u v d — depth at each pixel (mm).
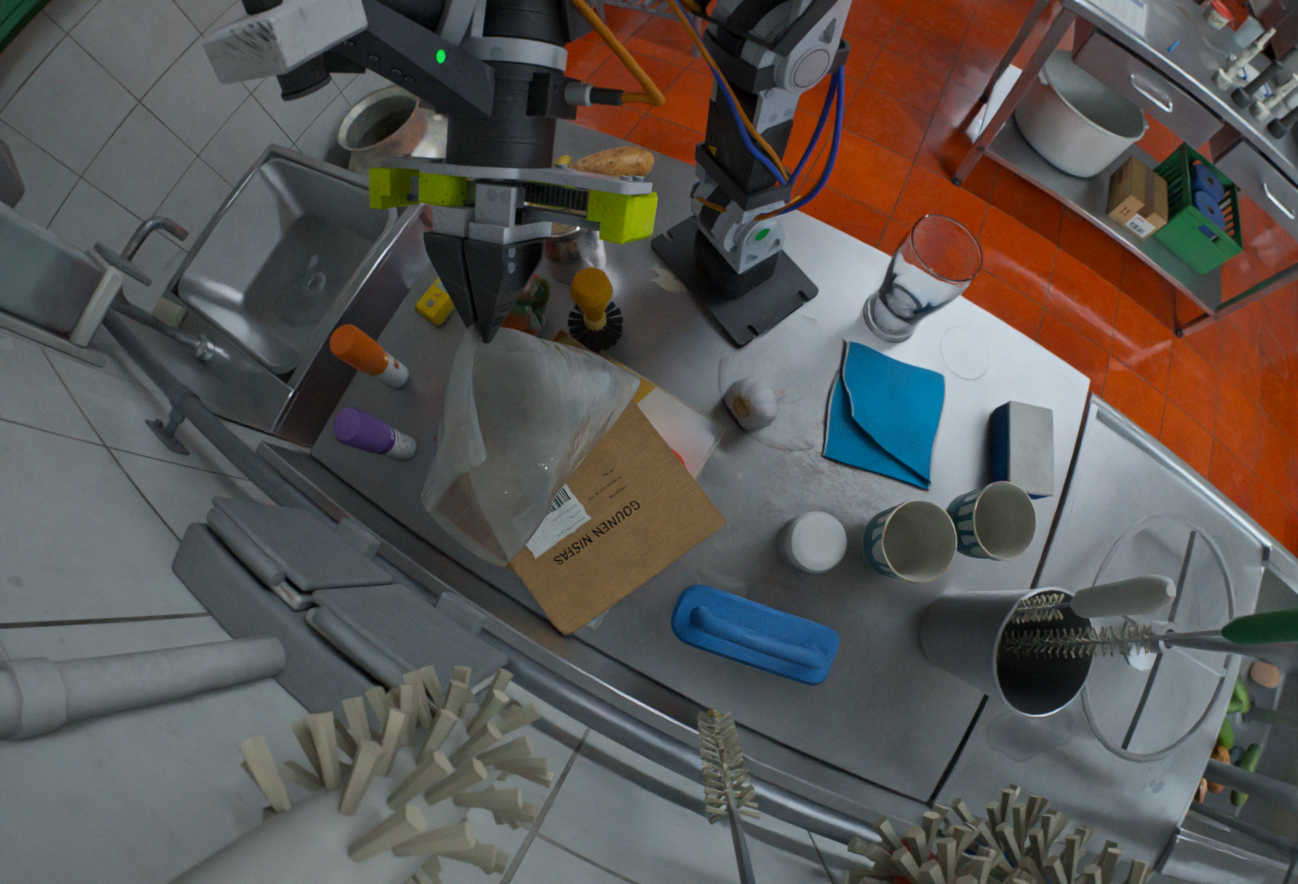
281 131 984
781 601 534
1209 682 516
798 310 604
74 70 464
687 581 540
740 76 293
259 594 201
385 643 205
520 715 123
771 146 366
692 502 551
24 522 134
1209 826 656
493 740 97
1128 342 1534
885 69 1806
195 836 93
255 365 624
